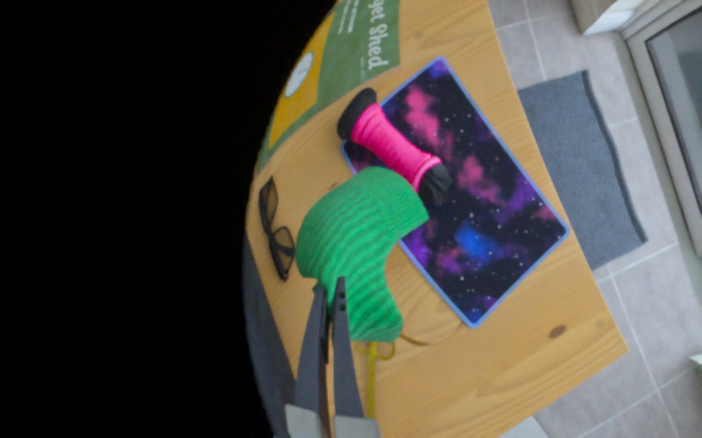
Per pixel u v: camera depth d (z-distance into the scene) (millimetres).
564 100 1165
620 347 533
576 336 498
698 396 1571
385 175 182
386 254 163
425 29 334
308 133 260
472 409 426
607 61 1231
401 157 321
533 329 466
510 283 444
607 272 1318
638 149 1335
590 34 1181
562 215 474
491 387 439
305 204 277
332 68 255
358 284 134
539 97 1120
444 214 392
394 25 300
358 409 85
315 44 202
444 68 362
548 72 1127
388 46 305
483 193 416
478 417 430
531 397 469
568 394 1274
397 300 368
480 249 421
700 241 1437
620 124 1288
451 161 389
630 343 1387
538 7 1060
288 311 267
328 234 116
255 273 181
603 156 1264
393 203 174
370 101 280
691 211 1401
